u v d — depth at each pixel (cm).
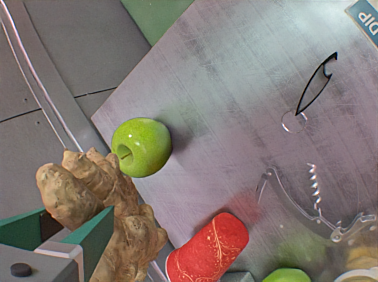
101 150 44.8
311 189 29.0
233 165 33.2
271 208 32.4
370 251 26.9
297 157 28.7
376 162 24.3
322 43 23.9
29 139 38.2
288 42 25.5
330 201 28.2
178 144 36.8
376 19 20.1
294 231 31.7
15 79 40.5
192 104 33.5
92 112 48.0
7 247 7.4
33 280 5.8
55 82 44.7
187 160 36.9
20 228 13.0
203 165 35.7
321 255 30.7
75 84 48.3
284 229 32.4
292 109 27.4
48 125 41.4
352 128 24.8
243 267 37.8
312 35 24.1
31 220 14.3
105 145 46.6
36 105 41.4
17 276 5.7
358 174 25.7
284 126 28.2
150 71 35.3
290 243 32.5
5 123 36.4
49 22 50.4
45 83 43.3
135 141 31.0
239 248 31.7
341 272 29.7
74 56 51.1
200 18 29.4
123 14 69.2
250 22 26.8
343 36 22.6
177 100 34.5
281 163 29.9
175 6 58.6
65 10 55.0
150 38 64.7
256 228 34.5
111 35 61.8
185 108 34.2
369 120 23.6
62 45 50.2
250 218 34.5
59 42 50.0
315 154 27.6
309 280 30.0
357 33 21.7
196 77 32.0
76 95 47.3
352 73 23.3
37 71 43.1
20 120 38.4
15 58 42.0
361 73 22.8
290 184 30.1
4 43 41.3
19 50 43.0
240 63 28.7
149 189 43.0
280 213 32.0
